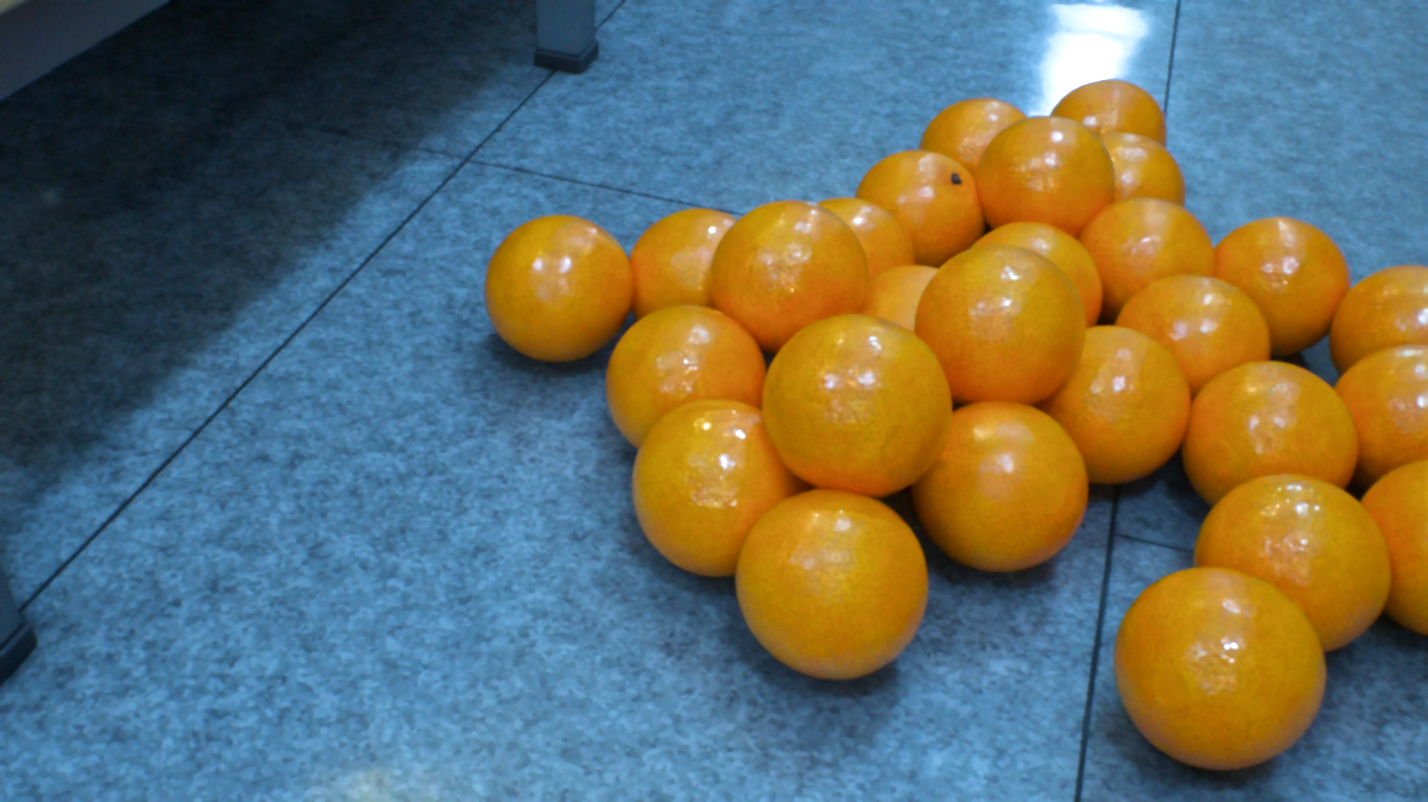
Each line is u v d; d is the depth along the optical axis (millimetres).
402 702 533
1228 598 498
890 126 942
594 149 895
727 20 1072
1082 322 598
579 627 568
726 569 570
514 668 549
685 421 568
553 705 536
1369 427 623
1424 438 612
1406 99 1019
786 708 540
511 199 840
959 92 990
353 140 888
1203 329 651
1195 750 496
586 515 622
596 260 670
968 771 521
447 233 806
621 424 628
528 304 666
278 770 506
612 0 1092
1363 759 534
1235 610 494
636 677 549
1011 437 568
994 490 562
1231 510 555
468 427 666
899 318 647
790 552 516
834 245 632
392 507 619
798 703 542
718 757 520
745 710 538
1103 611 593
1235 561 543
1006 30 1084
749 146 909
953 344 587
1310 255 705
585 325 673
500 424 669
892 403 521
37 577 575
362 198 831
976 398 598
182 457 639
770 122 938
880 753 525
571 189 853
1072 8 1127
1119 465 620
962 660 564
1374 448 623
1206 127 966
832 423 523
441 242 797
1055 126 736
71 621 557
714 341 613
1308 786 523
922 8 1111
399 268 774
